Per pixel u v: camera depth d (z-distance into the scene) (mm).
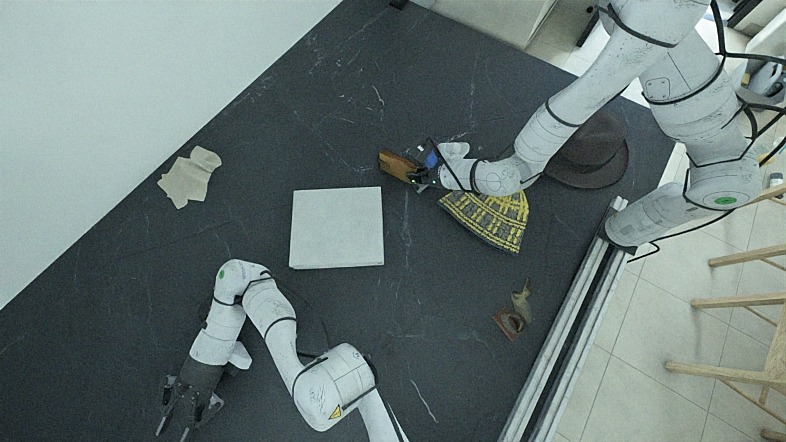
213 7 876
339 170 985
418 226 913
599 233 864
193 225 919
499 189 608
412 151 748
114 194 923
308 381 447
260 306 576
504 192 609
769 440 1406
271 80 1124
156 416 740
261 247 893
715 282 1682
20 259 810
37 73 654
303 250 847
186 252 889
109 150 848
